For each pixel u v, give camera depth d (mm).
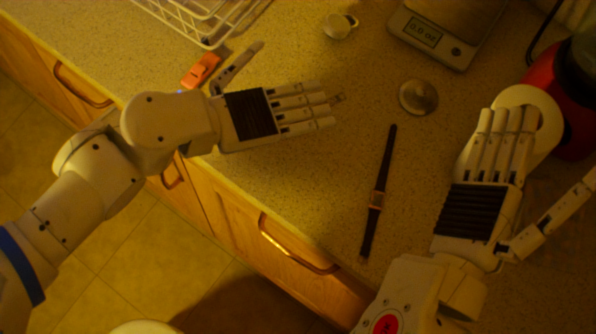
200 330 1759
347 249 924
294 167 971
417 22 1057
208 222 1606
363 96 1020
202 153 794
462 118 1008
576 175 974
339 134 993
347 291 1200
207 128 748
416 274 537
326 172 969
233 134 806
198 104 757
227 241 1649
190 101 754
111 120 733
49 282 688
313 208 947
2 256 646
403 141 991
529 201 932
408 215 945
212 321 1770
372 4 1090
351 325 1491
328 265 1115
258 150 981
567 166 980
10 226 666
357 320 1385
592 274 912
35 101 2027
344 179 965
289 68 1037
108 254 1836
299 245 1134
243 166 970
